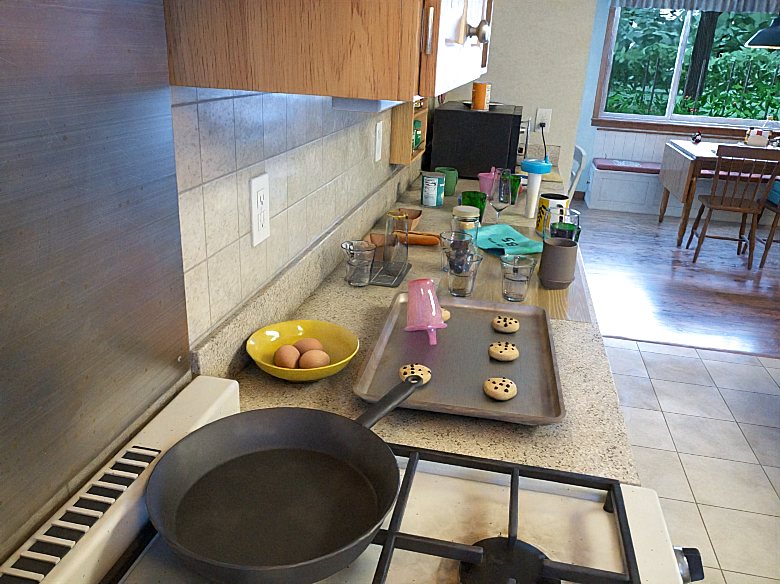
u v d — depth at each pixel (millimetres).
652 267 4638
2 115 507
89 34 596
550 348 1088
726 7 5831
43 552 560
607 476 821
